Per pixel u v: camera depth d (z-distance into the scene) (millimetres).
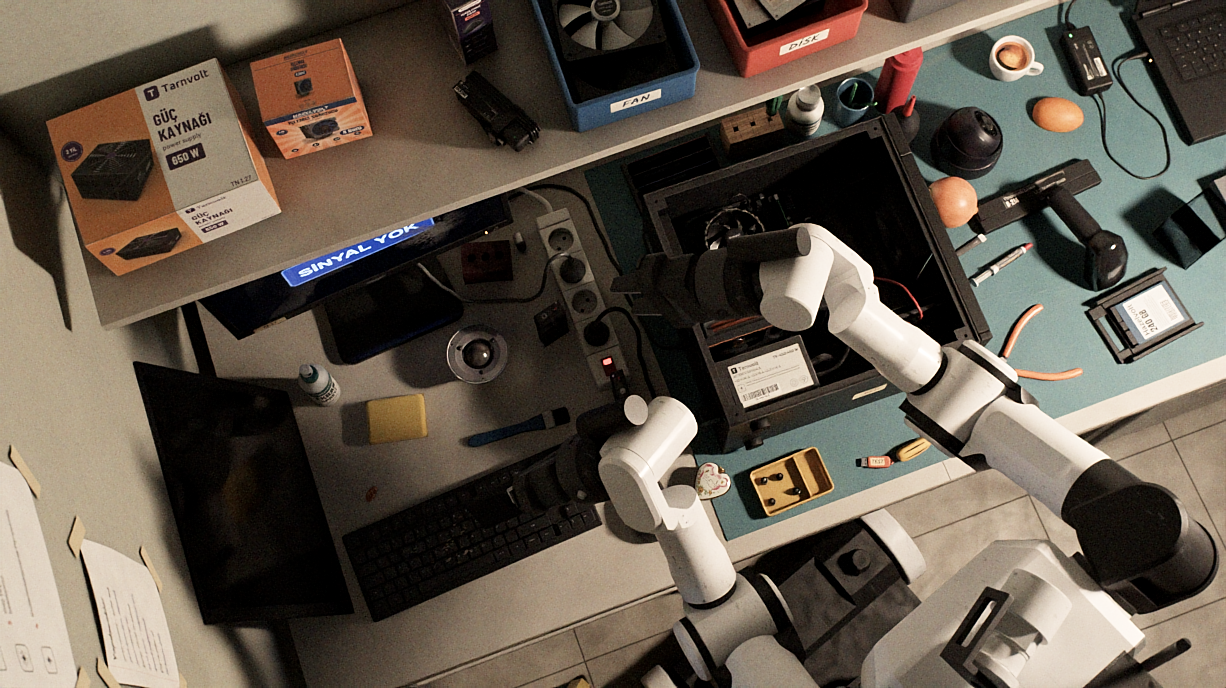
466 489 2061
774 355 1955
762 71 1625
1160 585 1531
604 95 1548
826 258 1628
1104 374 2103
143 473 1675
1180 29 2235
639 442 1557
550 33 1651
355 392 2136
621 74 1620
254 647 1904
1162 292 2123
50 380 1460
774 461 2081
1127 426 2663
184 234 1554
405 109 1633
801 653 1646
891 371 1671
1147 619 2822
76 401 1520
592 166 2230
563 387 2127
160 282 1581
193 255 1589
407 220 1596
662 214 2110
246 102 1642
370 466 2102
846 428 2092
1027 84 2244
